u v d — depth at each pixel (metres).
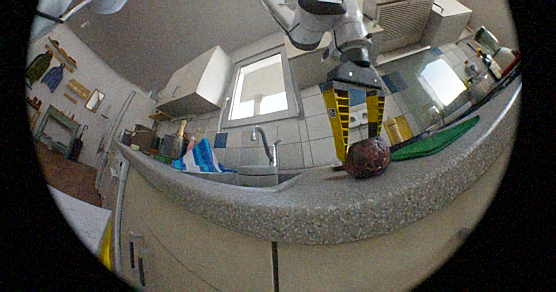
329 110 0.186
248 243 0.082
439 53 0.471
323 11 0.205
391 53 0.699
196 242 0.086
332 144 0.571
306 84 0.840
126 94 1.997
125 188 0.216
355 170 0.135
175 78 1.373
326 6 0.199
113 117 1.530
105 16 0.829
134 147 0.474
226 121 0.992
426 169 0.052
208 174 0.362
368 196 0.065
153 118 1.454
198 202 0.105
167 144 0.757
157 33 1.374
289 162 0.604
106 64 1.523
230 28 1.497
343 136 0.164
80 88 0.817
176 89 1.116
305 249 0.064
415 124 0.404
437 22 0.375
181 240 0.088
